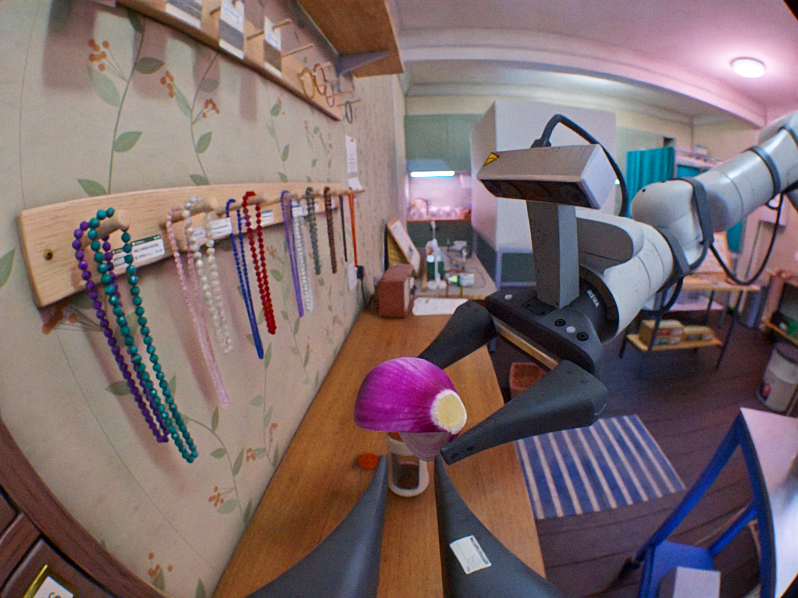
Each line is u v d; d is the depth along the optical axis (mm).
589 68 1848
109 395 196
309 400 665
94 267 176
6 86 69
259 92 421
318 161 714
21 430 105
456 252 2306
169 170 266
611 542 801
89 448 164
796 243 1400
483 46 1932
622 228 152
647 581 489
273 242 514
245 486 388
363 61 790
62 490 126
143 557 181
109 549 147
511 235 1973
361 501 100
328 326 812
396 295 1061
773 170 156
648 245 198
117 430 198
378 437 561
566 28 1589
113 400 200
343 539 81
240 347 415
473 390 682
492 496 413
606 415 1496
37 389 127
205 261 340
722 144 2306
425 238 3433
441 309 1152
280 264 543
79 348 171
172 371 280
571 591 669
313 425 596
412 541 353
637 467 1099
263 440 457
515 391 1701
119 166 201
